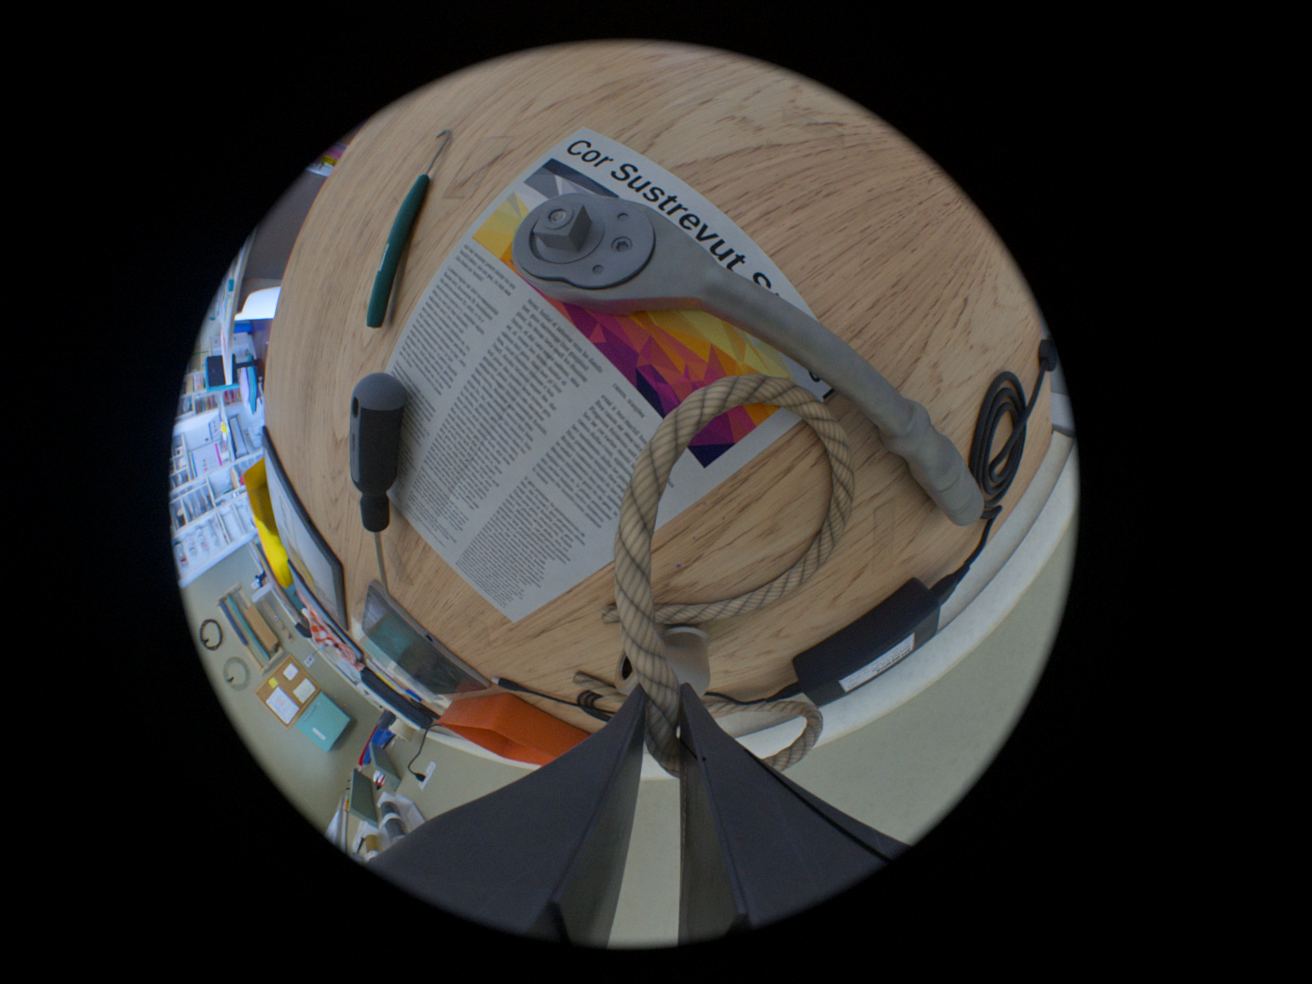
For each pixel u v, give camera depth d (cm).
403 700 46.9
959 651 7.1
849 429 8.4
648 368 8.9
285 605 100.5
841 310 6.6
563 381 9.4
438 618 18.1
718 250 6.6
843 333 7.0
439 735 52.6
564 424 10.1
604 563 12.5
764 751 13.9
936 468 6.1
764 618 12.9
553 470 10.9
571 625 15.0
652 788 17.8
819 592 11.8
